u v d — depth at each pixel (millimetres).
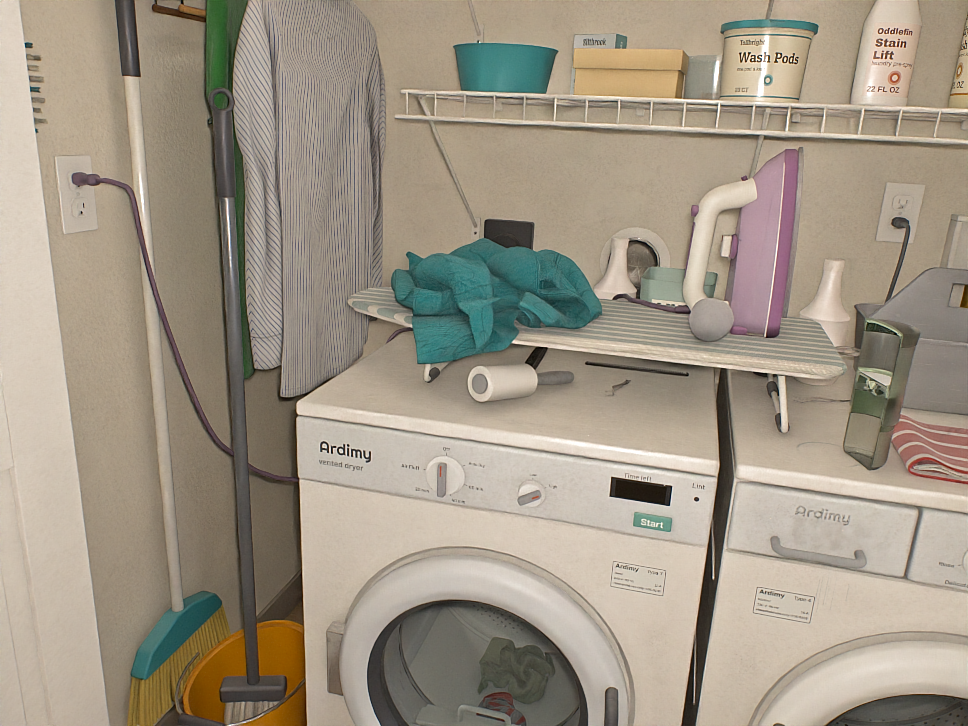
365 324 1673
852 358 1603
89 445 1257
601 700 1074
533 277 1086
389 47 1675
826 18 1446
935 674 939
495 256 1161
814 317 1275
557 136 1634
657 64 1217
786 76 1187
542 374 1196
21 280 833
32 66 991
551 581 1105
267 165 1230
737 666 1056
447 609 1619
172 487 1404
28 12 1048
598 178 1636
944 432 1088
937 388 1185
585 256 1690
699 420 1119
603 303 1307
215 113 1129
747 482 983
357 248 1587
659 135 1581
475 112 1665
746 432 1082
